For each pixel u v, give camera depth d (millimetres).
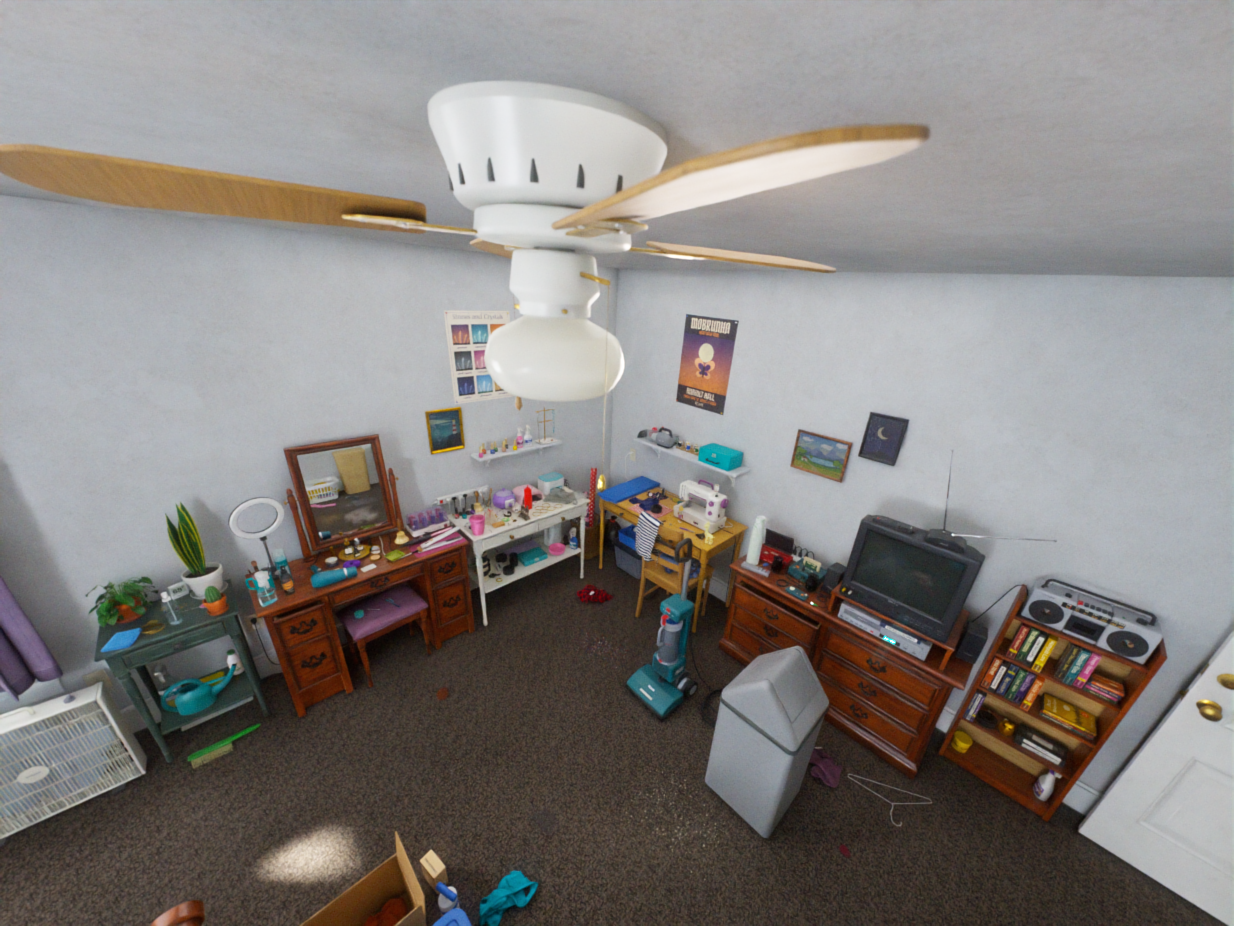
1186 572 1794
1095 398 1855
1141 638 1800
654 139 514
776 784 1886
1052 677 2037
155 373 1963
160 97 536
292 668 2327
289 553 2569
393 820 2015
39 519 1864
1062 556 2056
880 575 2193
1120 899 1910
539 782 2210
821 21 309
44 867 1783
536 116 446
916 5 287
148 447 2022
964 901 1869
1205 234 898
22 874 1759
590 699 2678
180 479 2134
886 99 417
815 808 2178
